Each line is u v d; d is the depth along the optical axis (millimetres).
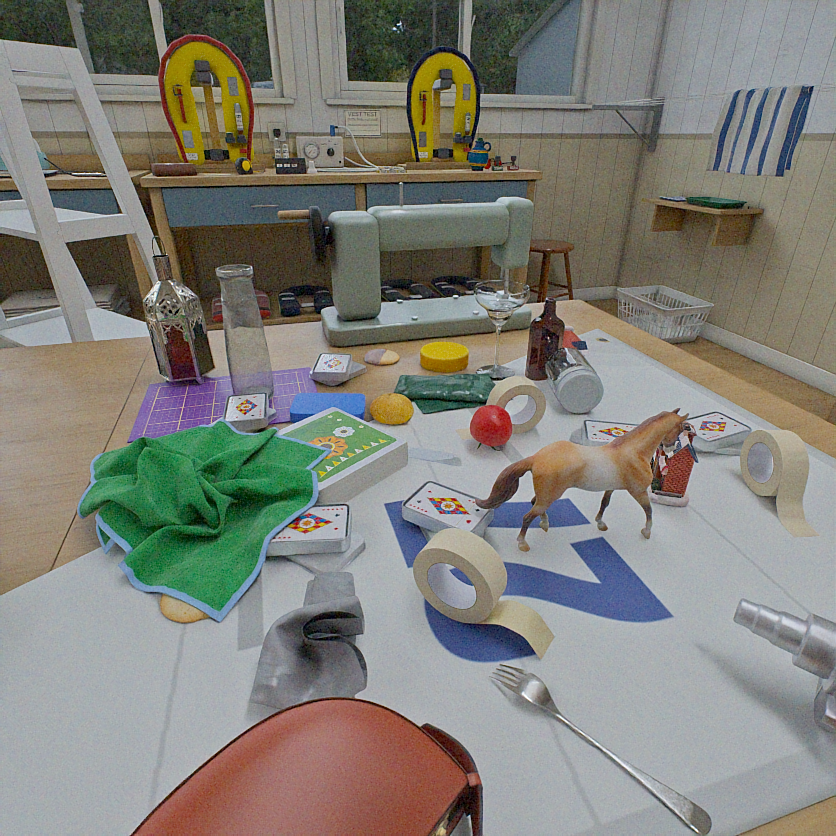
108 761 395
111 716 424
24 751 400
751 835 355
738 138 2199
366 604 527
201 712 428
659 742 408
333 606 467
